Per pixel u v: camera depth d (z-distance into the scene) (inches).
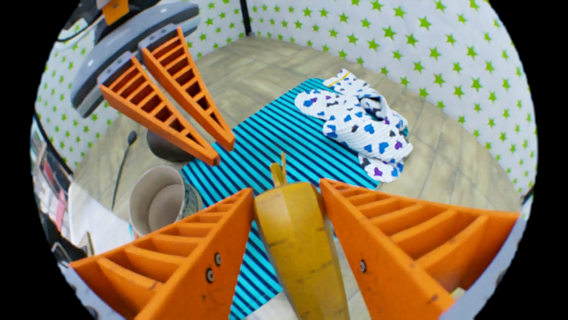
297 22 19.74
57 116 7.91
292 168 11.08
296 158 11.47
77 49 6.97
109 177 12.01
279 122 13.41
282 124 13.26
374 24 13.42
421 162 10.37
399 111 13.38
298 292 2.43
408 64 13.64
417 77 13.71
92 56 2.51
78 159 13.82
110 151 14.21
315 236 2.78
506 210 5.33
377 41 14.58
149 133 10.70
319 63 18.52
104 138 16.02
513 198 5.32
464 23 5.65
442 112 13.08
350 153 11.31
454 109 11.92
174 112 3.24
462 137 11.08
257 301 6.70
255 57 20.77
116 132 16.11
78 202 10.16
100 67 2.68
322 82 16.04
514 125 5.02
